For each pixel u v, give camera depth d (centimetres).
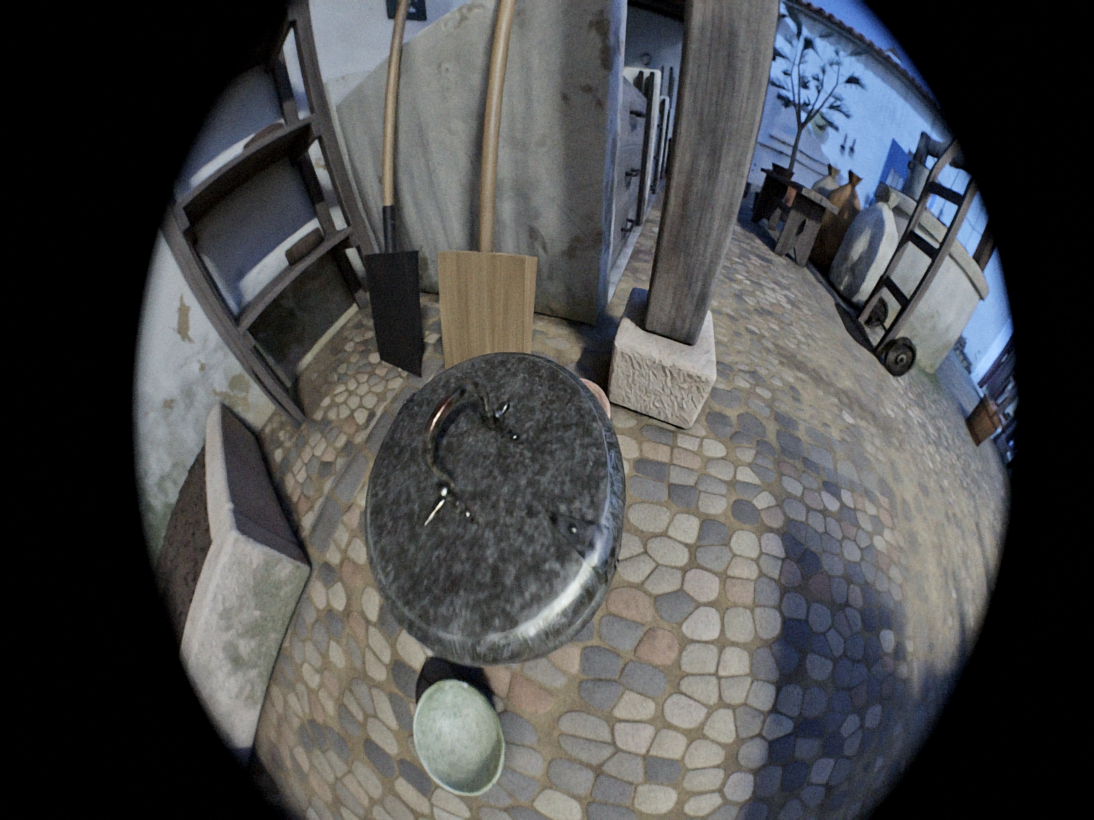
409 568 19.0
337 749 16.3
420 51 28.7
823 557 35.5
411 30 48.3
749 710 24.0
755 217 172.5
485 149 33.6
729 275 99.9
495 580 19.1
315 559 35.1
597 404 29.8
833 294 108.7
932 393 64.2
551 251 61.3
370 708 22.9
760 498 44.3
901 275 75.0
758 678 26.6
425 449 17.0
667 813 16.8
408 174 54.8
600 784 20.7
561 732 25.4
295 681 20.2
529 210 55.1
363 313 87.9
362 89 34.7
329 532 39.0
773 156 268.1
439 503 20.3
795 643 28.2
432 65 31.6
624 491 25.3
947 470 37.0
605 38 24.7
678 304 40.0
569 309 72.4
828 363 69.2
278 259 47.5
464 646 16.2
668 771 20.9
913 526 32.1
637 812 17.6
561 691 28.9
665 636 32.8
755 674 27.1
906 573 26.6
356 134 45.8
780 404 58.0
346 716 20.6
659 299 41.0
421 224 67.1
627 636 33.2
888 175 140.4
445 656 16.3
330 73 32.2
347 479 46.3
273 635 21.1
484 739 22.7
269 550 23.7
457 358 54.3
